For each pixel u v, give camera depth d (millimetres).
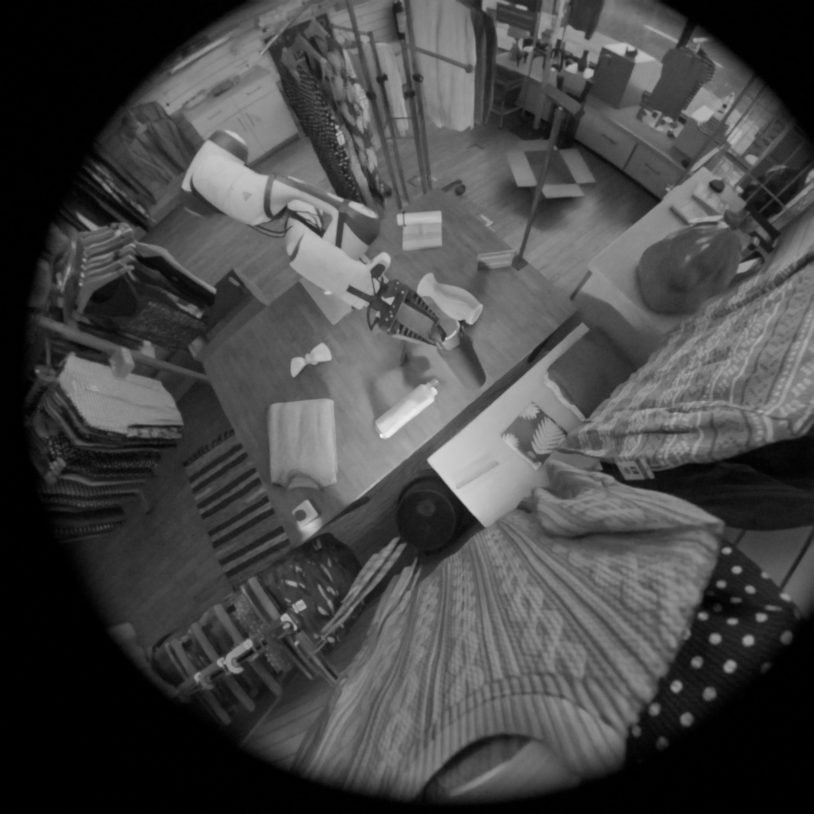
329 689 735
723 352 357
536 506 401
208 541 1584
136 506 1638
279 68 877
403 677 232
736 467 281
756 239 902
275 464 966
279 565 866
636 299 923
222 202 473
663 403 420
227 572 1530
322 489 966
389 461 992
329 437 975
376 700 216
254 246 2163
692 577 131
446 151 2357
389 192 2171
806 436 221
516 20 1647
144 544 1565
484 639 214
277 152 2496
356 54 1119
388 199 2218
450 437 1729
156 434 1085
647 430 368
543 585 233
